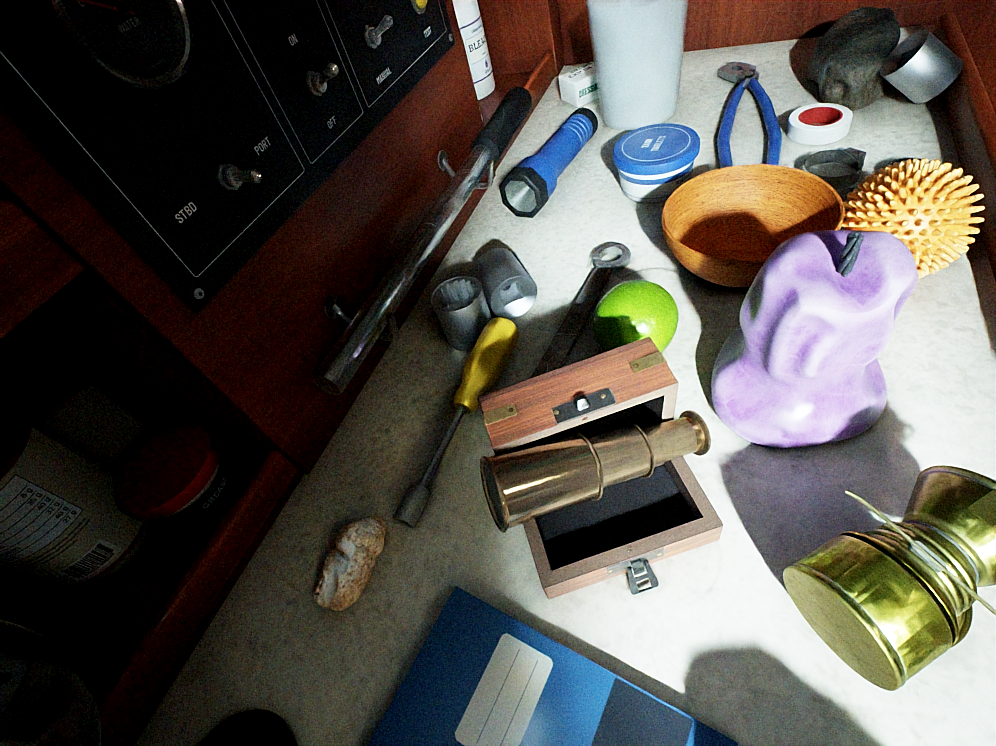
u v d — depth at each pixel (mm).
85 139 215
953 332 324
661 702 230
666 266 425
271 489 340
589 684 240
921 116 476
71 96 209
